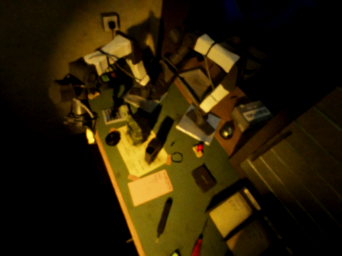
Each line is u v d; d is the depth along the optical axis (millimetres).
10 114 1295
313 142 549
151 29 1304
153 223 740
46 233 1408
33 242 1364
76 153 1815
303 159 596
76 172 1709
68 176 1677
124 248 1433
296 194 663
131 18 1201
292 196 681
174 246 706
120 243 1447
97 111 1016
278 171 699
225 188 877
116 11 1120
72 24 1054
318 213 612
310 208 632
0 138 1220
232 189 880
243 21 3334
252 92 2844
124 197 779
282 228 776
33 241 1367
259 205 760
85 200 1585
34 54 1075
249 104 1126
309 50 4049
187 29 2996
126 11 1151
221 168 936
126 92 1115
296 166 625
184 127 1031
